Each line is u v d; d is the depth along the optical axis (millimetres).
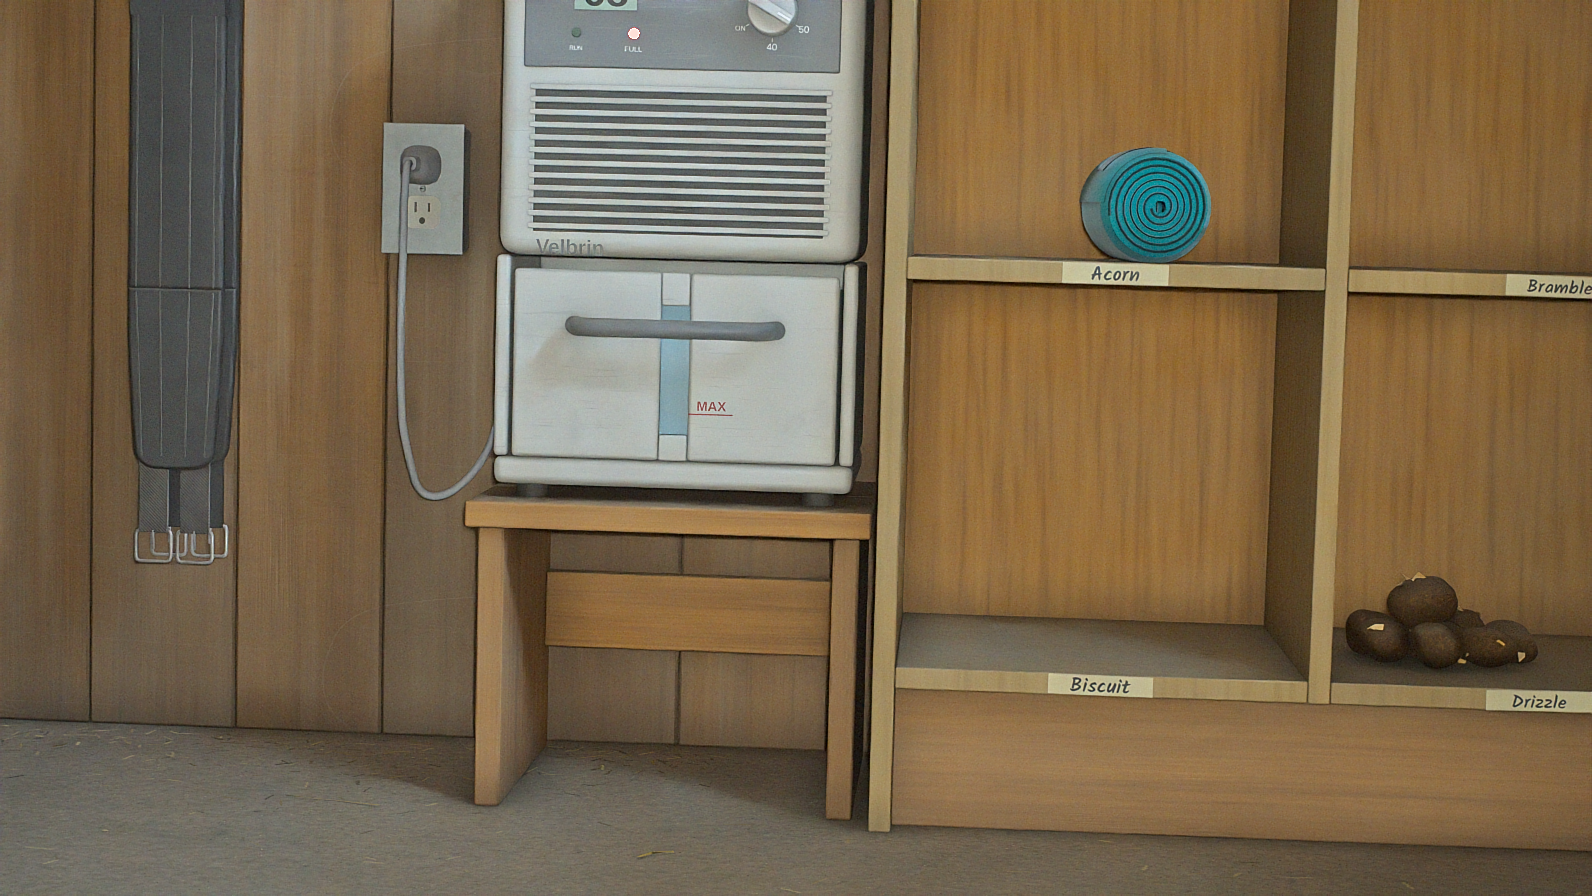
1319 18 2242
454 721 2568
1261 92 2464
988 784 2235
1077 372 2494
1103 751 2227
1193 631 2446
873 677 2204
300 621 2569
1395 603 2285
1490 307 2466
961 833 2218
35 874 1995
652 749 2538
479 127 2522
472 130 2522
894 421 2186
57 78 2542
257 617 2572
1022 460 2504
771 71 2229
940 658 2253
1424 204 2463
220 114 2393
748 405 2252
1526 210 2458
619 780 2393
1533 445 2474
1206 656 2301
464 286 2534
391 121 2528
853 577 2238
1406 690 2178
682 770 2444
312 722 2576
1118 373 2492
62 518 2575
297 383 2552
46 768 2374
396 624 2564
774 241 2240
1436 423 2478
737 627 2490
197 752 2464
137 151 2398
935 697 2232
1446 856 2179
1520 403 2471
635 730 2557
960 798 2237
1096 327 2490
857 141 2235
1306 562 2218
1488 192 2458
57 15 2538
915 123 2373
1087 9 2468
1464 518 2483
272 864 2048
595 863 2080
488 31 2514
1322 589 2175
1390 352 2475
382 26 2520
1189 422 2492
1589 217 2454
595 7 2231
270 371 2552
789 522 2228
